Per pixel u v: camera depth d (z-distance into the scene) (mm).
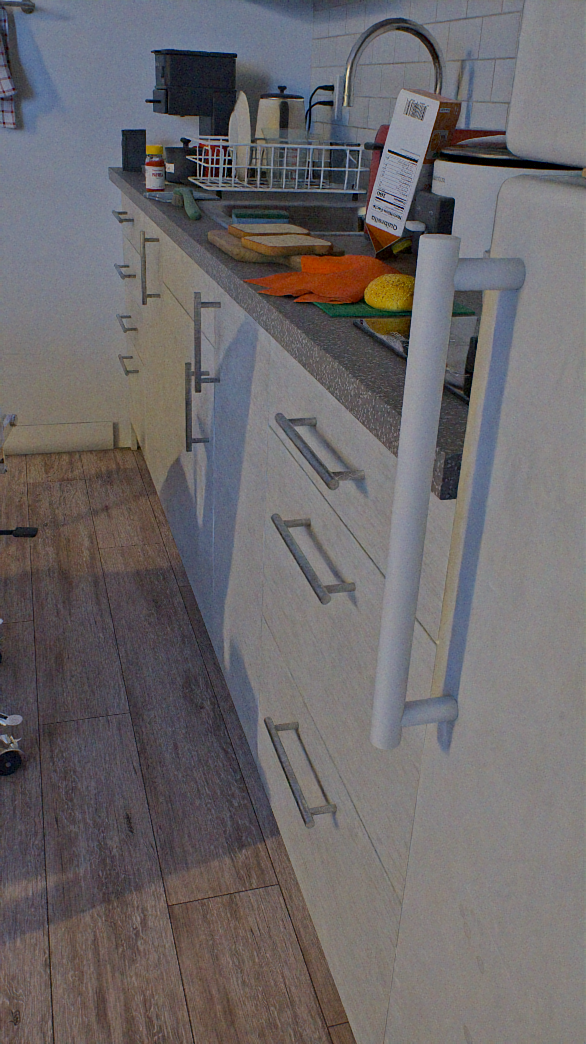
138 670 1922
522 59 479
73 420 3019
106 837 1491
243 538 1447
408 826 844
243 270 1231
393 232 1307
